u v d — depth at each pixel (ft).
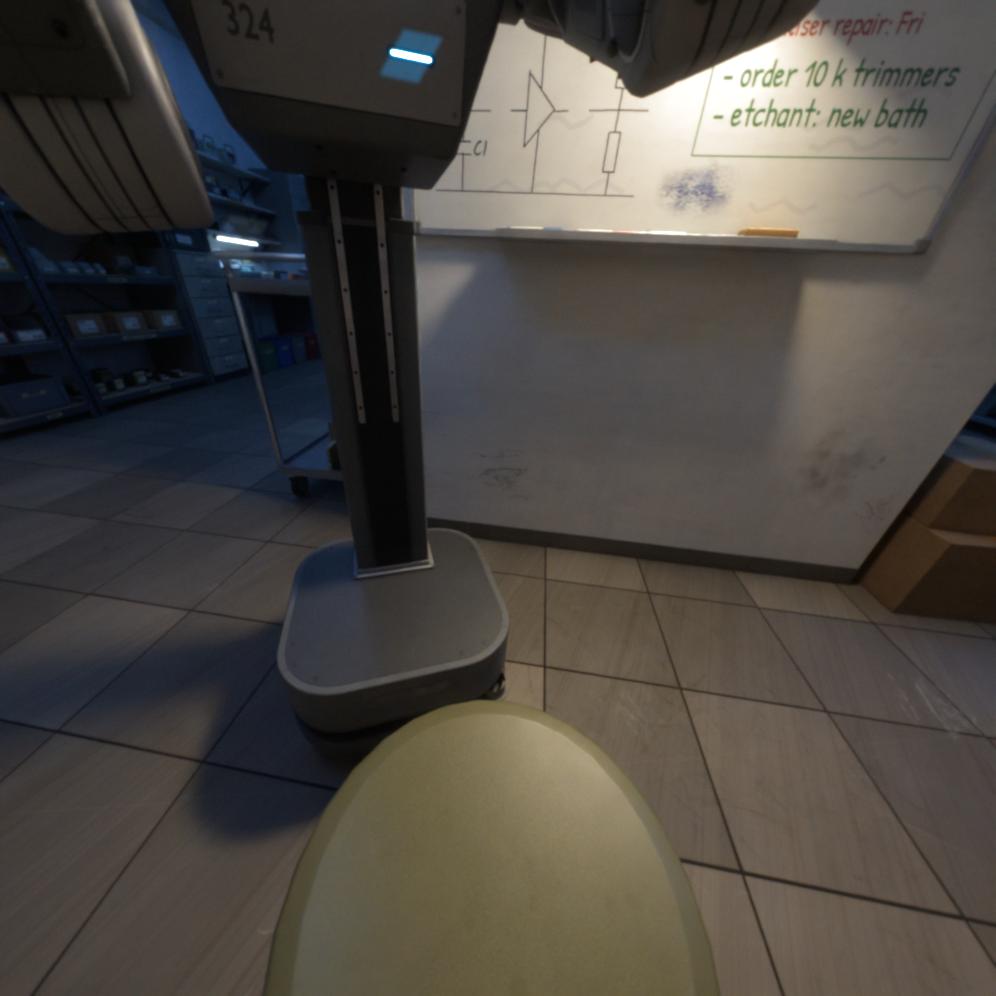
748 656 3.284
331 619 2.364
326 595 2.541
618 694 2.915
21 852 1.975
